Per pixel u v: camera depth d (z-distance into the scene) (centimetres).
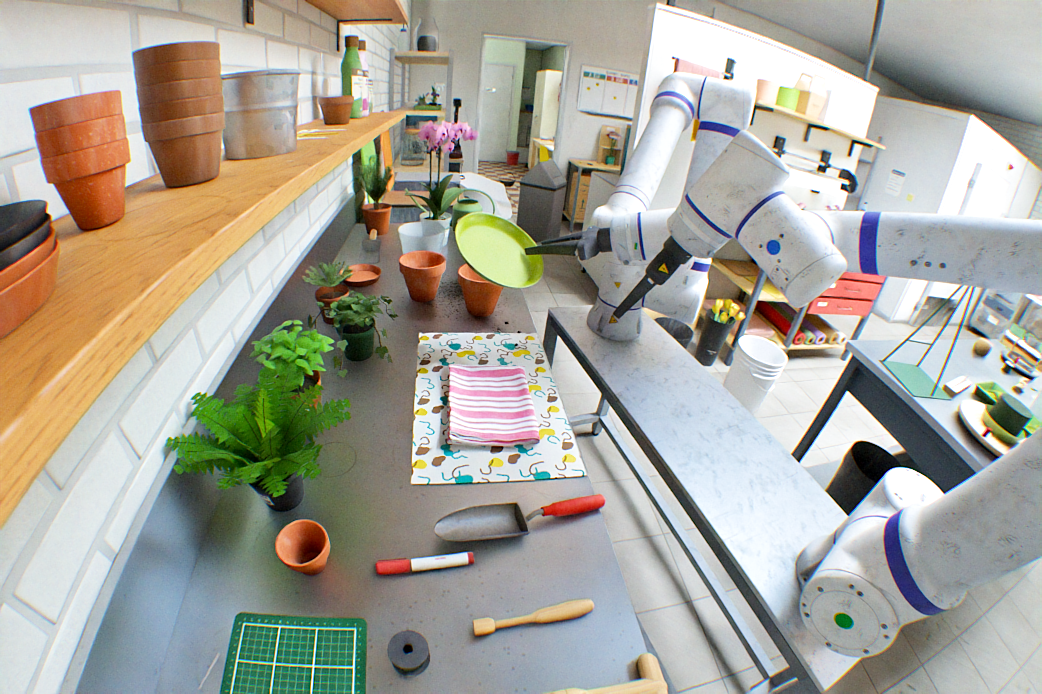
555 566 54.2
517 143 892.6
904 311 348.4
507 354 97.5
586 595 50.5
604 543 57.7
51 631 21.8
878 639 35.6
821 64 209.9
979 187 260.0
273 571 48.6
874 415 112.6
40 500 24.6
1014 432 68.0
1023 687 65.5
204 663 35.9
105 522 33.2
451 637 44.6
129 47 32.6
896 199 329.9
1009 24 133.9
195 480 50.3
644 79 217.4
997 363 117.9
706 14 373.5
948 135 254.3
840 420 214.6
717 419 105.9
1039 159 268.3
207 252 21.9
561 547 56.9
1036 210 285.6
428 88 400.5
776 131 238.1
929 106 267.4
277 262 90.6
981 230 32.6
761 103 205.4
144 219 25.6
